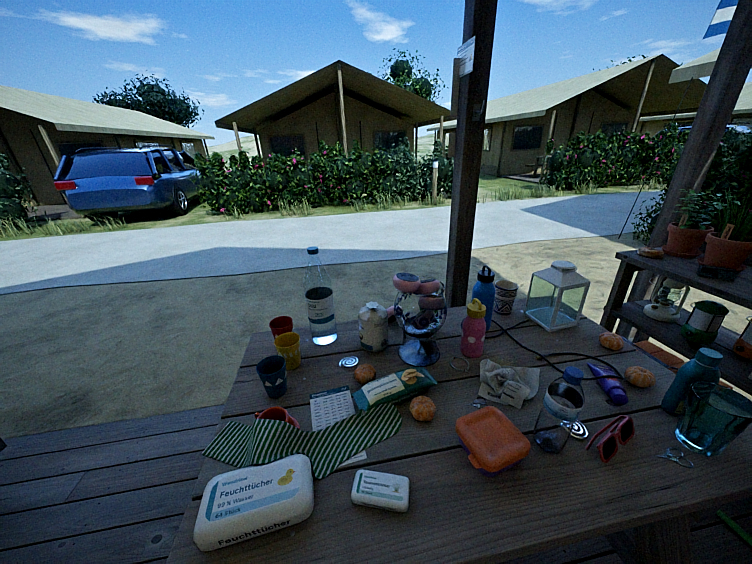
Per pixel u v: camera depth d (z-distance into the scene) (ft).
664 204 5.308
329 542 1.568
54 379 6.331
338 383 2.612
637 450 1.954
